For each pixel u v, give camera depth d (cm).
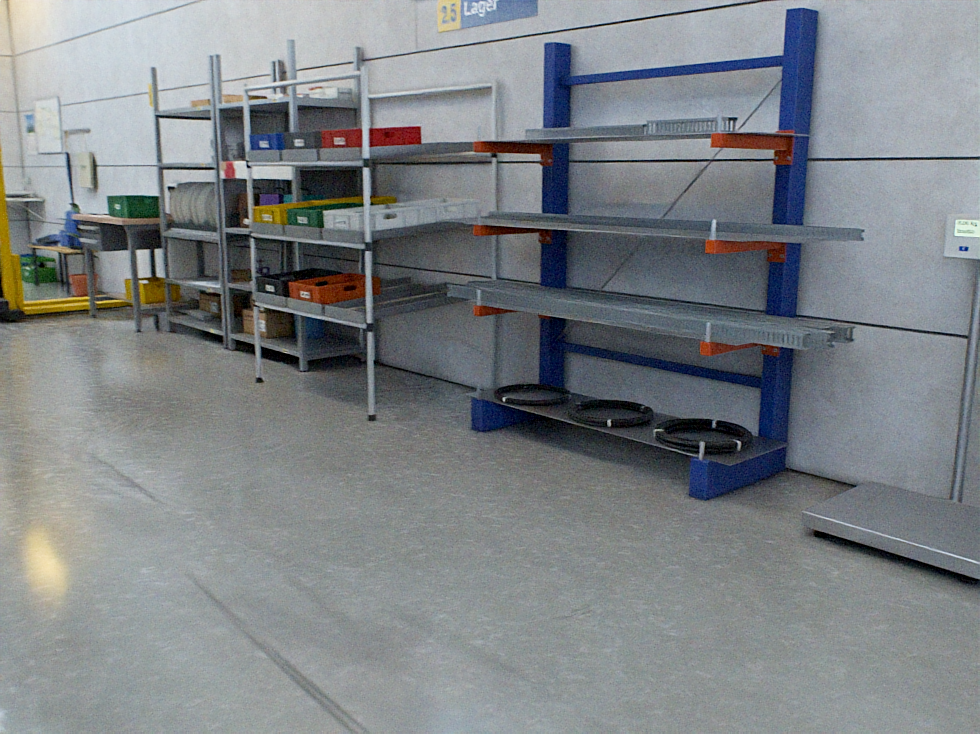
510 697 224.3
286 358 633.4
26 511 345.8
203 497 361.5
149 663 239.1
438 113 538.1
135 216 722.5
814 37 360.7
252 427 461.3
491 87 496.6
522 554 308.7
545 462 407.3
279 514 343.9
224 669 236.4
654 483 380.2
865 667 238.7
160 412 489.4
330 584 285.5
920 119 338.8
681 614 267.0
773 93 380.5
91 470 393.7
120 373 583.9
